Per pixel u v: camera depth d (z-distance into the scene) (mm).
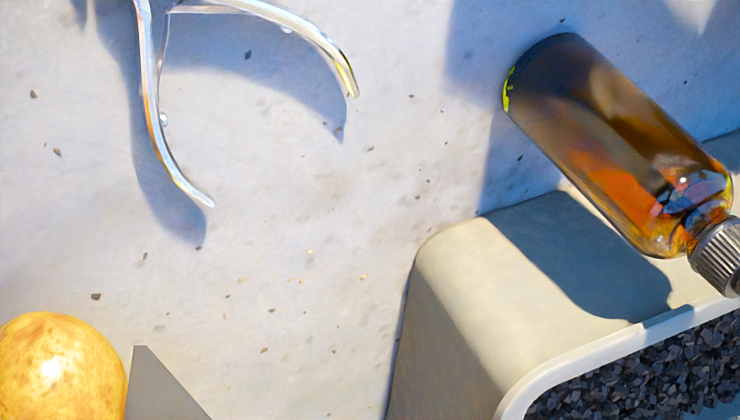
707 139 476
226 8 300
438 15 348
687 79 439
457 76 371
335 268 405
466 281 394
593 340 369
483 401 380
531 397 354
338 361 444
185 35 305
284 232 378
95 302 354
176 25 302
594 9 384
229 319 393
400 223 407
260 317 401
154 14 296
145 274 357
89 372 297
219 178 346
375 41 342
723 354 526
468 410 394
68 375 293
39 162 308
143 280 359
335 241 395
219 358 404
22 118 296
